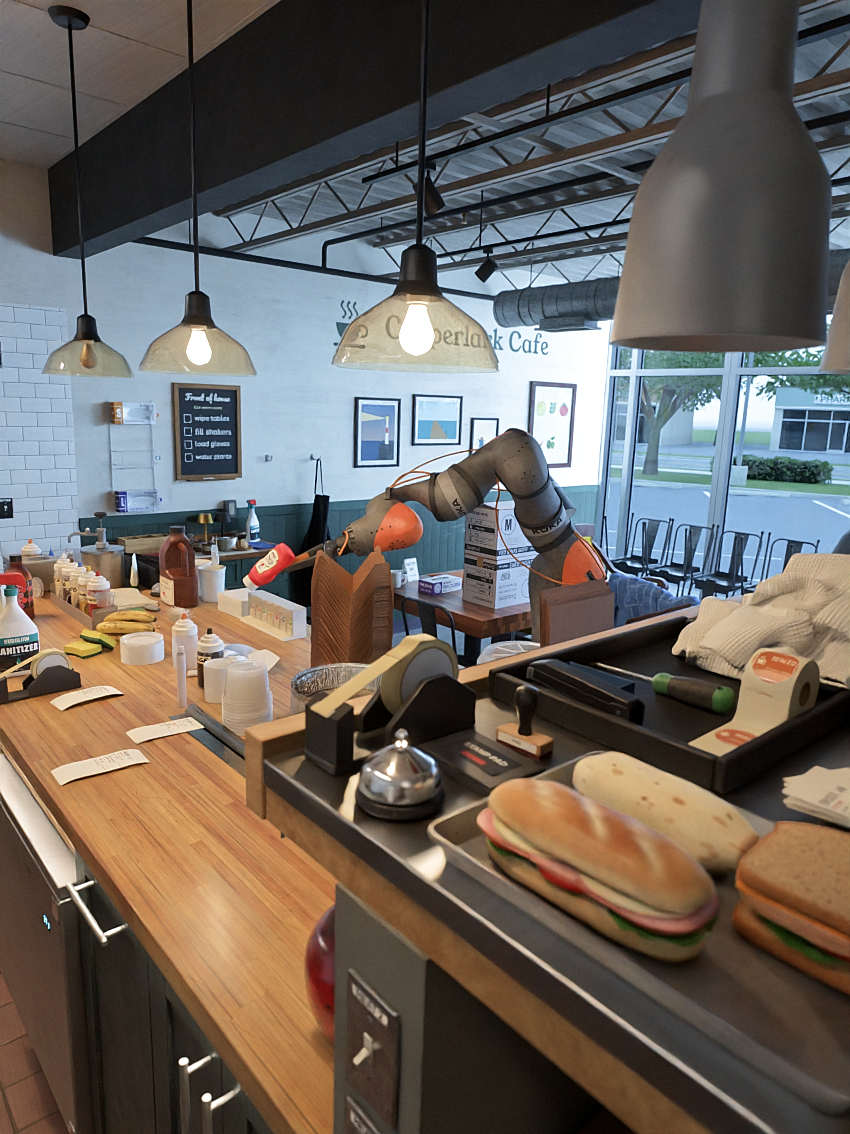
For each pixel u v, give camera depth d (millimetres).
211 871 1254
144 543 4600
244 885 1221
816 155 578
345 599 1690
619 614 3780
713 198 569
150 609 2751
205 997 990
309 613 5669
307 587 5601
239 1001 985
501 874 594
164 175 3001
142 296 4495
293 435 5317
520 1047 710
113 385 4478
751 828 594
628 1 1428
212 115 2661
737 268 568
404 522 2078
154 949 1101
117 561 2999
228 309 4851
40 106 3190
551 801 571
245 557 4737
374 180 2906
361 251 5412
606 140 2584
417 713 805
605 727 828
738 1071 424
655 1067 439
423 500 2096
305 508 5474
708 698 909
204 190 2765
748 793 737
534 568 2290
